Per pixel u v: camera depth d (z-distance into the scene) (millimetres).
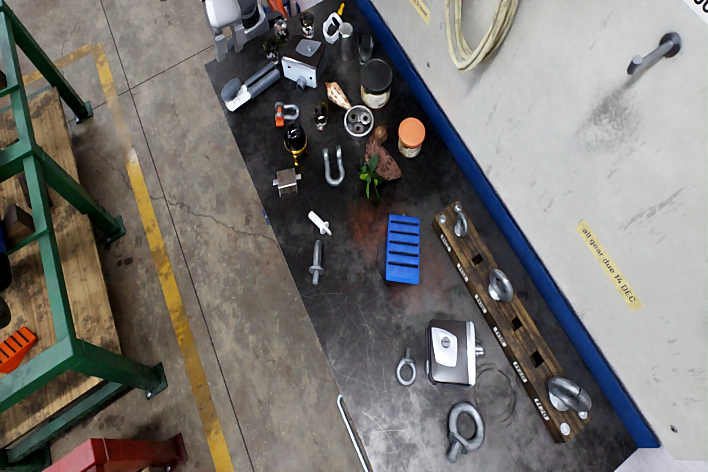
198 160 2115
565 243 759
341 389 890
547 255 823
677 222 539
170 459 1544
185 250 1942
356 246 1006
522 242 942
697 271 539
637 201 583
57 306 1247
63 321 1230
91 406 1515
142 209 2022
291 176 1045
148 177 2086
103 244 1962
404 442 851
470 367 845
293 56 1148
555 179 719
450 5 806
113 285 1889
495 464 833
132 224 1995
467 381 835
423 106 1136
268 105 1162
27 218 1303
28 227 1288
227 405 1696
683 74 464
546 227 792
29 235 1310
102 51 2389
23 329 1585
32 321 1612
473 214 1029
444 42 873
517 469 829
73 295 1646
